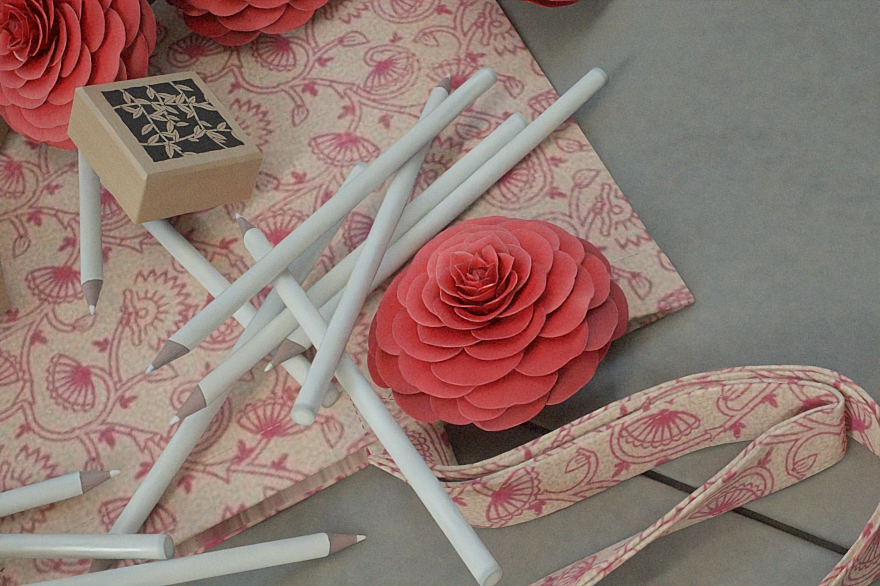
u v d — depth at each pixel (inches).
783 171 20.27
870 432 17.38
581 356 17.85
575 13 22.49
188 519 18.23
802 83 21.05
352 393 17.69
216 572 17.56
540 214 20.10
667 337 19.13
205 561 17.51
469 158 20.29
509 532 17.99
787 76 21.17
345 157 21.06
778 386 17.34
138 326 20.01
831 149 20.35
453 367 17.70
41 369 19.88
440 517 16.56
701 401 17.56
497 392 17.55
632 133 21.05
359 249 19.42
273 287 19.19
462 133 21.04
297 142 21.35
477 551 16.22
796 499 17.64
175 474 18.36
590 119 21.31
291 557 17.83
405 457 17.03
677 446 17.98
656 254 19.66
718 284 19.45
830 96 20.85
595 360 17.85
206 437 18.87
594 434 17.39
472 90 20.50
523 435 18.69
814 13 21.73
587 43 22.11
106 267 20.65
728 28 21.83
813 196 19.97
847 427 17.81
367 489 18.62
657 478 18.15
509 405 17.46
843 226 19.63
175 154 19.55
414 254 19.93
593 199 20.27
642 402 17.57
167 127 19.88
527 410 17.60
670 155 20.73
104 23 20.10
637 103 21.33
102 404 19.42
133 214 19.47
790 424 17.05
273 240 20.45
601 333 17.93
